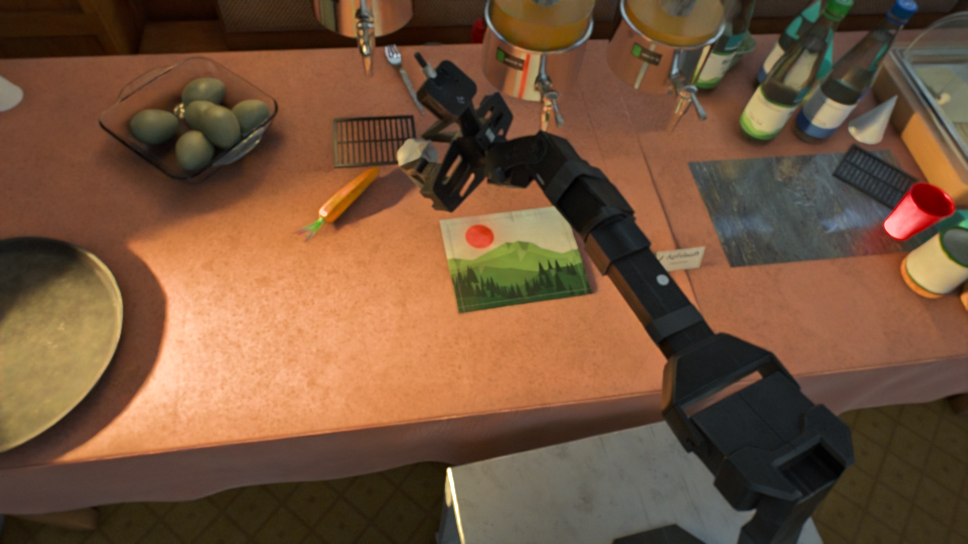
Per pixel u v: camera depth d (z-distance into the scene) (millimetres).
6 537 1404
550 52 896
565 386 909
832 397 1088
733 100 1265
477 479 812
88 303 915
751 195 1132
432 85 590
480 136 632
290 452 899
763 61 1337
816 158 1194
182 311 925
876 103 1294
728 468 424
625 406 942
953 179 1130
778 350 968
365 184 1051
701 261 1046
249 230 1009
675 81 970
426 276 989
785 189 1146
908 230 1072
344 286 969
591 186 559
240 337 910
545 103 910
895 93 1251
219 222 1013
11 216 988
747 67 1323
